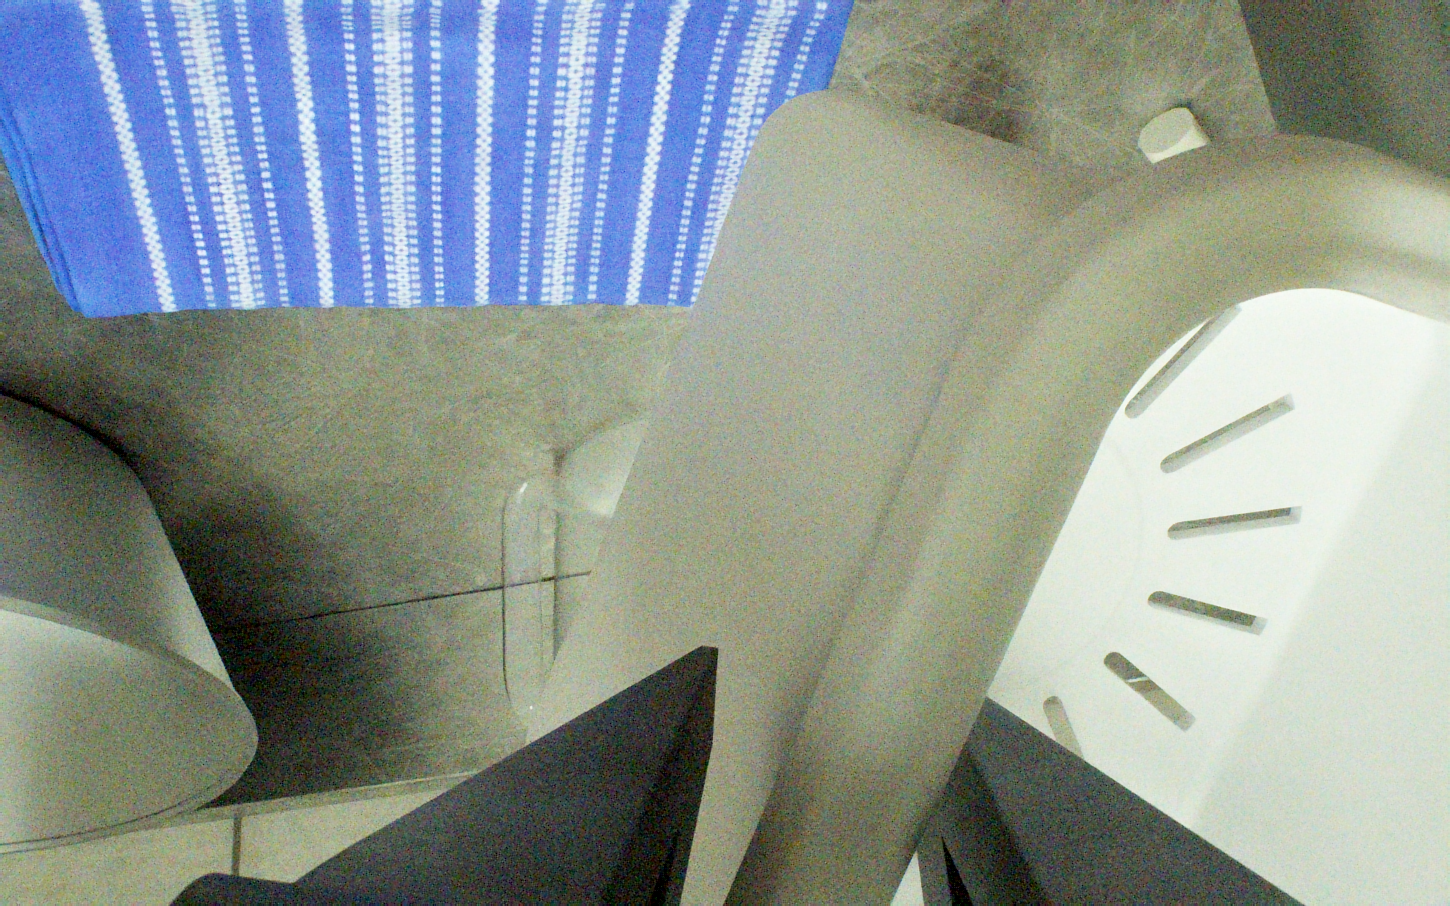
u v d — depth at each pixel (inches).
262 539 30.13
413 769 31.26
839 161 7.55
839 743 4.97
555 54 19.27
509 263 22.75
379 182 21.00
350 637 32.71
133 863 32.35
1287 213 4.58
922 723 4.96
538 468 28.64
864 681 4.92
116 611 23.49
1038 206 5.76
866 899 5.13
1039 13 19.98
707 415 8.28
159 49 18.53
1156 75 21.11
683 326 25.21
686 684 5.76
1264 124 22.11
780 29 18.93
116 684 30.36
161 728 29.81
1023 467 4.70
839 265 7.03
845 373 6.59
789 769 5.22
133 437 26.76
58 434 25.49
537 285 23.15
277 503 29.01
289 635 32.98
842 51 20.29
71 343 24.37
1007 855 4.74
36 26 17.69
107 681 30.45
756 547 7.03
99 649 30.52
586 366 25.97
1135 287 4.56
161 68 18.87
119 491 25.96
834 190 7.40
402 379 25.88
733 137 20.73
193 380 25.46
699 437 8.30
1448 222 4.70
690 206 22.00
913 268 6.22
